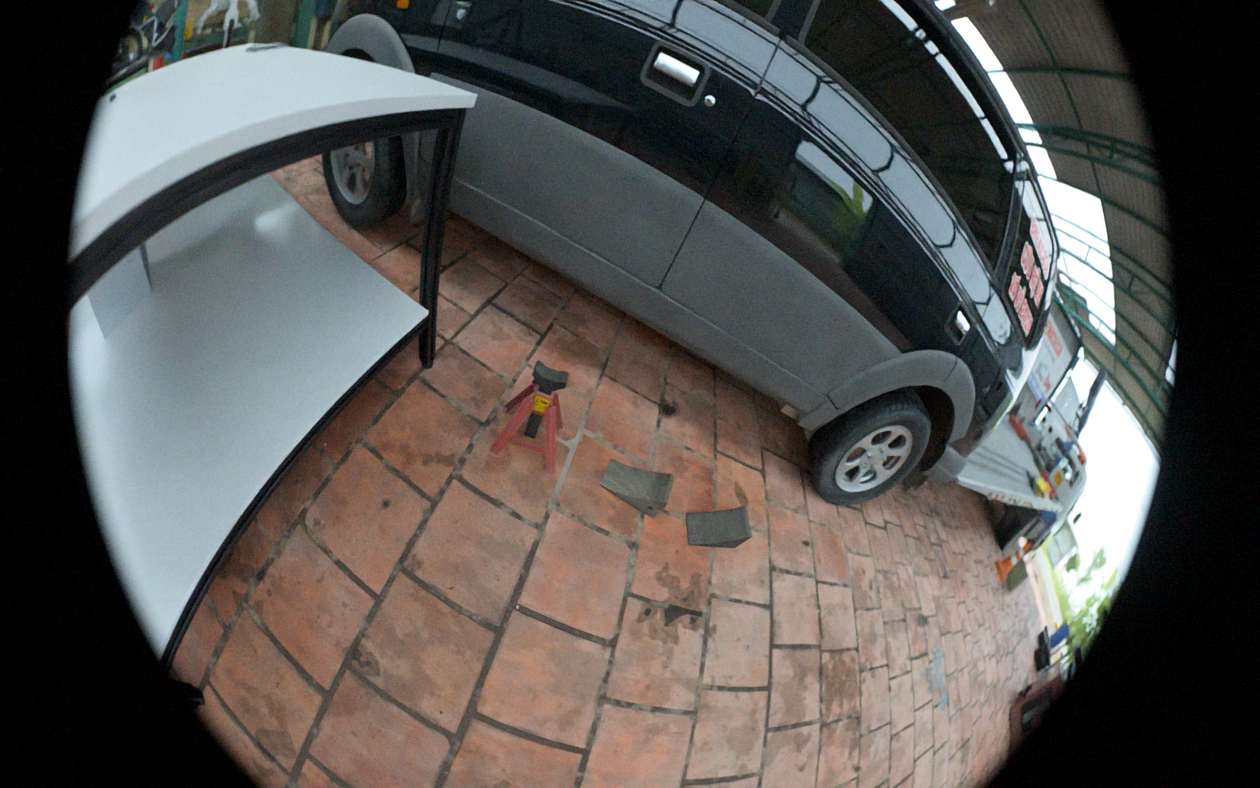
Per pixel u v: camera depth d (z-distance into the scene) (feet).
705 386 4.925
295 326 1.682
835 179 2.215
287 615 0.757
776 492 3.812
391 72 1.639
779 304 2.823
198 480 0.513
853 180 2.171
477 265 4.609
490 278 4.524
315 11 8.228
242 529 0.673
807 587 2.753
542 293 4.826
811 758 0.978
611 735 1.225
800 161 2.242
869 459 3.527
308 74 1.055
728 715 1.476
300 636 0.726
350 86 1.089
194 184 0.325
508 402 3.041
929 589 2.966
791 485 4.022
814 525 3.564
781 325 2.920
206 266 1.222
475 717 1.035
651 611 2.173
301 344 1.637
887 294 2.469
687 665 1.838
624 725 1.314
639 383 4.334
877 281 2.452
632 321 5.346
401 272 3.727
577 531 2.525
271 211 2.163
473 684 1.225
